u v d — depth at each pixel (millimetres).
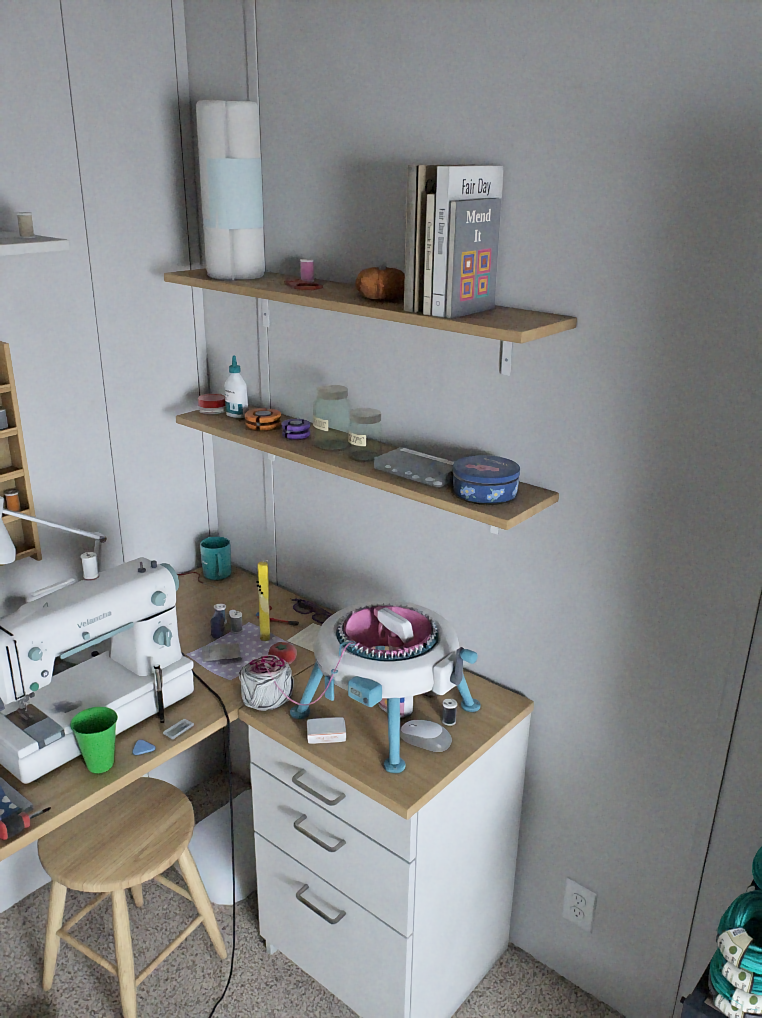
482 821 1838
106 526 2179
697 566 1558
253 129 1814
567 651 1801
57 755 1629
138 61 1918
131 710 1741
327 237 1893
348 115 1761
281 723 1789
